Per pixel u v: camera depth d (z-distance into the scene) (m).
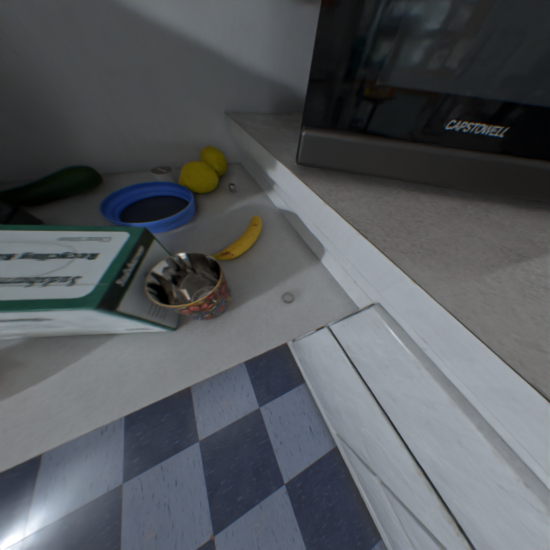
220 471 0.633
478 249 0.162
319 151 0.195
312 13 0.339
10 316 0.114
